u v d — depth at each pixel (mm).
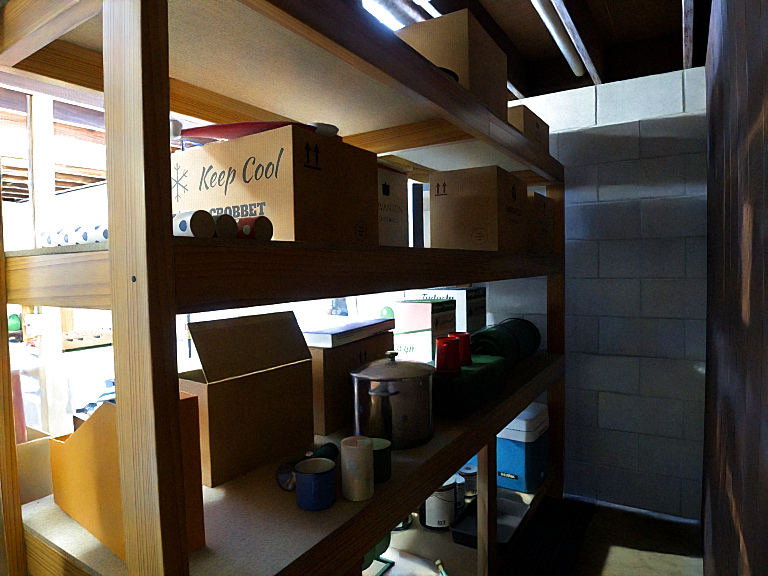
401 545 1864
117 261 610
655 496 2425
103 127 3098
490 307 2852
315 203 1101
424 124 1676
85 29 970
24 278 846
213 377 1071
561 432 2588
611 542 2176
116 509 796
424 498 1197
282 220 1063
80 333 4886
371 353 1599
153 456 589
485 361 1776
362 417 1299
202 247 643
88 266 722
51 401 2501
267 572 763
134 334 597
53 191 2504
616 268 2480
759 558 644
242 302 702
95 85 1074
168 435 600
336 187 1165
